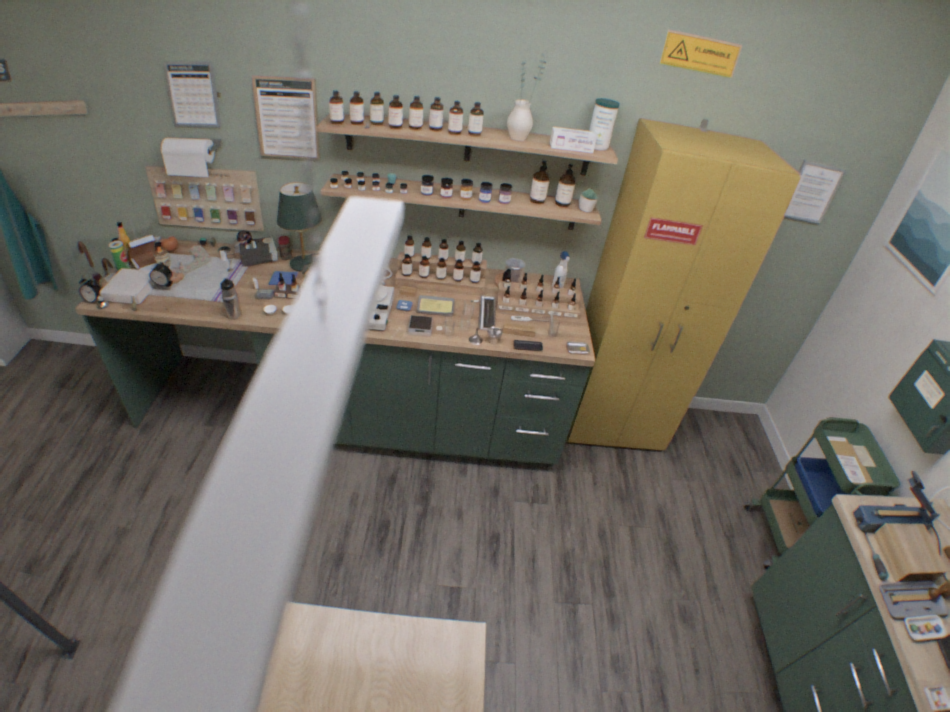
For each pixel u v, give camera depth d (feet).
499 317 8.397
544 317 8.519
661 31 6.711
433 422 9.022
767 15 6.410
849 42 6.490
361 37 6.968
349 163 8.257
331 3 6.659
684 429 11.077
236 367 11.130
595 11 6.608
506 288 8.582
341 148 8.092
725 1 6.358
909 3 6.001
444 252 8.596
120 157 8.199
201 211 8.779
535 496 9.477
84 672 6.321
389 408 8.839
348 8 6.704
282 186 8.093
